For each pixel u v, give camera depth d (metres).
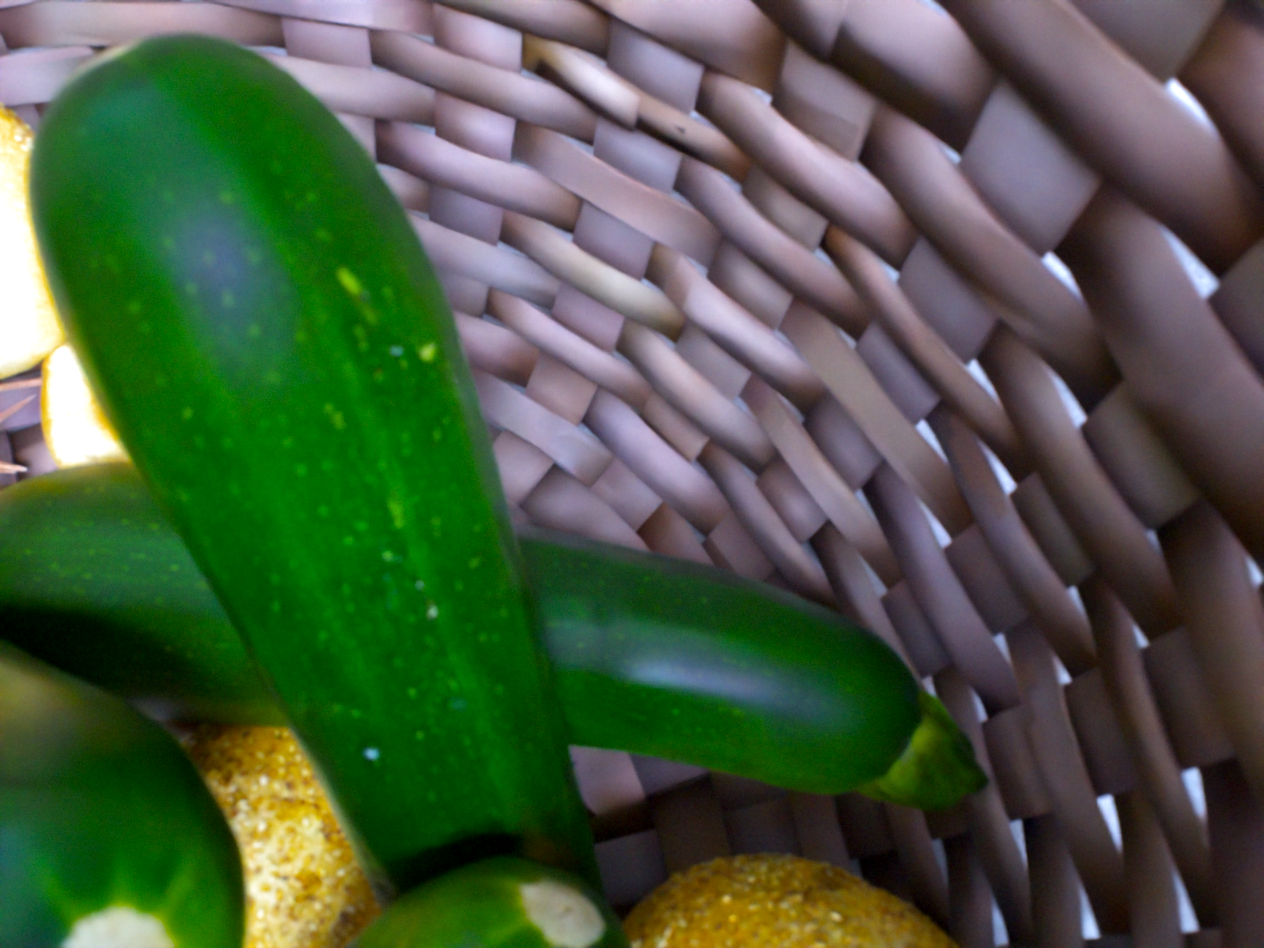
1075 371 0.201
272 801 0.233
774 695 0.215
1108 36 0.166
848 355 0.247
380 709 0.175
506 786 0.187
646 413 0.296
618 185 0.267
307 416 0.157
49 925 0.120
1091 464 0.199
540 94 0.264
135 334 0.152
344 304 0.157
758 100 0.230
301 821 0.231
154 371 0.154
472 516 0.177
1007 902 0.232
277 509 0.160
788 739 0.216
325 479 0.161
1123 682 0.203
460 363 0.180
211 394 0.153
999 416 0.221
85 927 0.122
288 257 0.152
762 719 0.215
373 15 0.265
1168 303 0.174
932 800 0.226
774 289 0.257
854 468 0.259
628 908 0.267
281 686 0.177
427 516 0.170
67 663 0.224
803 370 0.260
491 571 0.182
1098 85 0.169
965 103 0.196
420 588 0.172
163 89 0.149
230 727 0.246
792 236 0.245
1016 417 0.216
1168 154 0.165
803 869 0.224
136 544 0.220
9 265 0.254
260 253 0.151
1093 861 0.214
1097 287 0.188
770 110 0.229
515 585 0.188
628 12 0.234
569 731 0.223
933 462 0.239
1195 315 0.169
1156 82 0.162
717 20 0.224
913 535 0.248
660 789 0.276
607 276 0.282
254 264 0.151
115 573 0.219
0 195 0.249
